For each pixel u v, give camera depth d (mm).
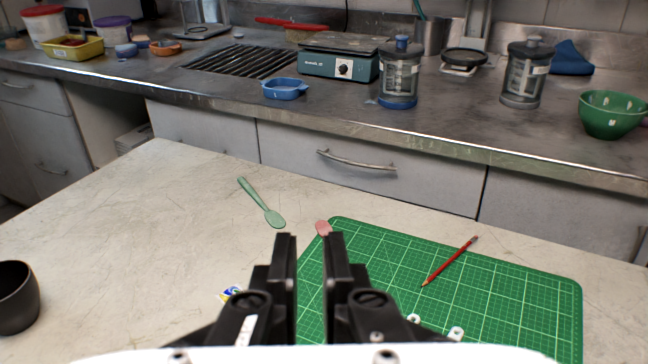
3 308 579
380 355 72
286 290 118
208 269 736
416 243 777
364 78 1117
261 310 106
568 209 853
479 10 1193
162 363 75
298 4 1559
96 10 1653
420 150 909
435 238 791
